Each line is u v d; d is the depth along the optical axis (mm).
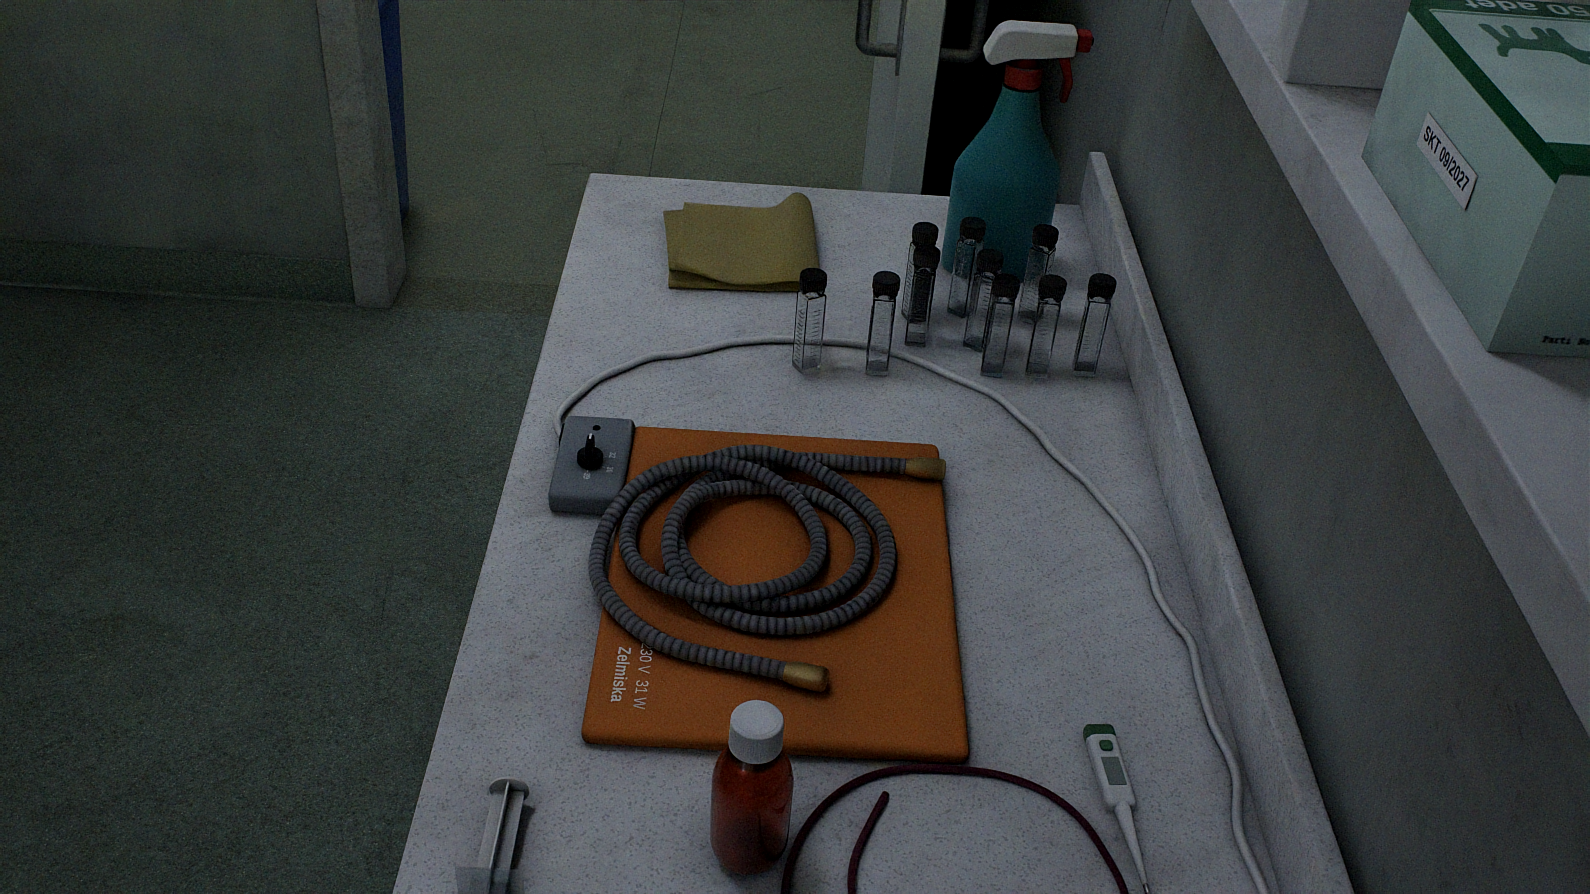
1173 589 1069
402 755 2052
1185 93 1267
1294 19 428
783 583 994
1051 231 1295
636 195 1490
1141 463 1188
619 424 1149
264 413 2648
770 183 3482
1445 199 346
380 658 2195
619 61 3985
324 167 2772
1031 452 1190
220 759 2026
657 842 863
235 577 2311
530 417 1183
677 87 3877
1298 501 948
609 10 4269
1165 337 1228
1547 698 642
